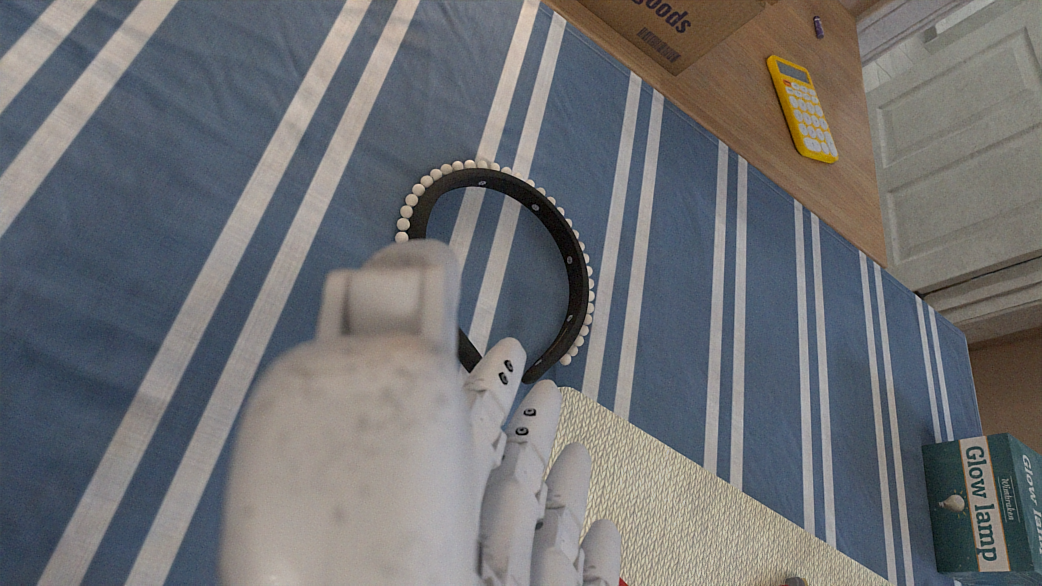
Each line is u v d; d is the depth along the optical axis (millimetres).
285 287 354
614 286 505
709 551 462
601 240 514
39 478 265
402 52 461
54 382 279
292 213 371
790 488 546
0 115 302
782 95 897
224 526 50
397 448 51
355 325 75
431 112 457
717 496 486
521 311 443
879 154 2495
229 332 329
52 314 287
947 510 651
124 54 346
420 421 53
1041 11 2192
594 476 426
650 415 480
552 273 472
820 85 1009
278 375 57
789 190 835
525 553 142
